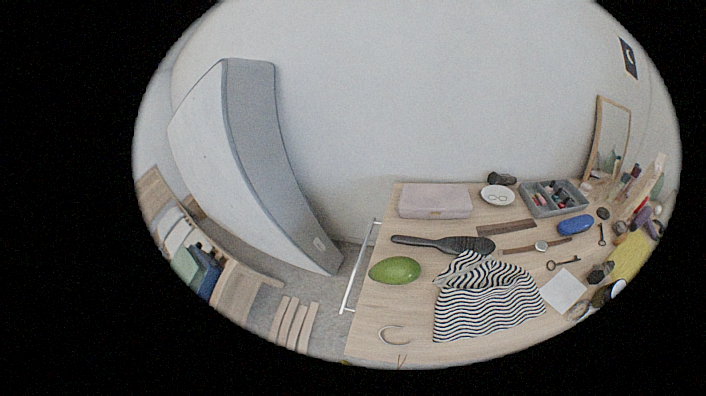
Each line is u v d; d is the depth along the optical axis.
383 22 0.289
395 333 0.096
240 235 0.676
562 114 0.380
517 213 0.386
